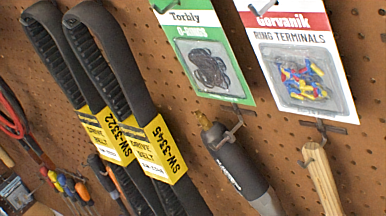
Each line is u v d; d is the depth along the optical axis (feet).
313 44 1.503
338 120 1.669
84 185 4.586
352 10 1.487
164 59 2.324
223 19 1.869
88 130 2.978
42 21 2.476
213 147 2.127
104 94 2.546
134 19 2.258
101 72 2.526
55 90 3.528
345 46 1.582
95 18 2.198
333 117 1.675
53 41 2.791
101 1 2.335
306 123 1.956
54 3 2.623
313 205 2.350
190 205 2.766
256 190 2.286
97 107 2.773
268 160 2.336
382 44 1.486
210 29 1.766
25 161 5.718
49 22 2.482
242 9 1.594
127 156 2.958
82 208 5.033
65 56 2.557
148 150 2.595
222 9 1.835
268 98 2.018
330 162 2.040
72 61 2.590
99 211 5.073
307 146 1.890
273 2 1.468
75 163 4.453
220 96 2.021
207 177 2.888
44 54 2.752
